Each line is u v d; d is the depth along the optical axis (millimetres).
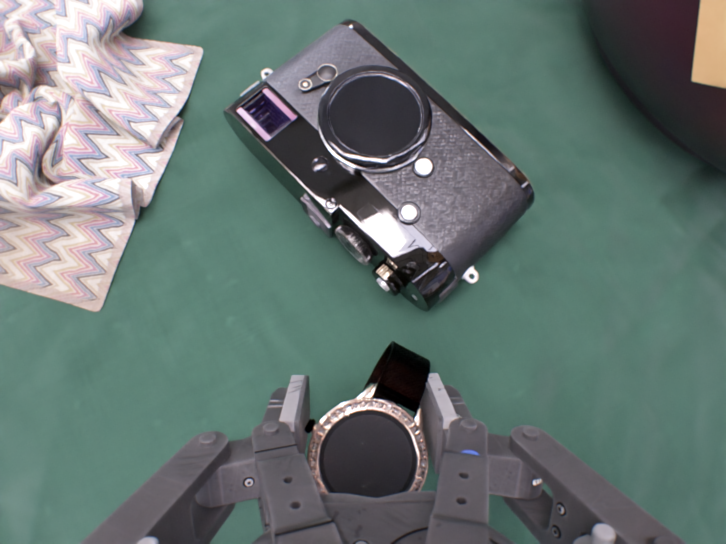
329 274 209
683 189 227
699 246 221
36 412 189
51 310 199
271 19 238
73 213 200
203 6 238
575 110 234
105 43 211
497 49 240
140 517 89
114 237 207
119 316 200
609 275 215
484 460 104
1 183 174
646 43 178
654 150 231
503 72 237
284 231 212
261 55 232
